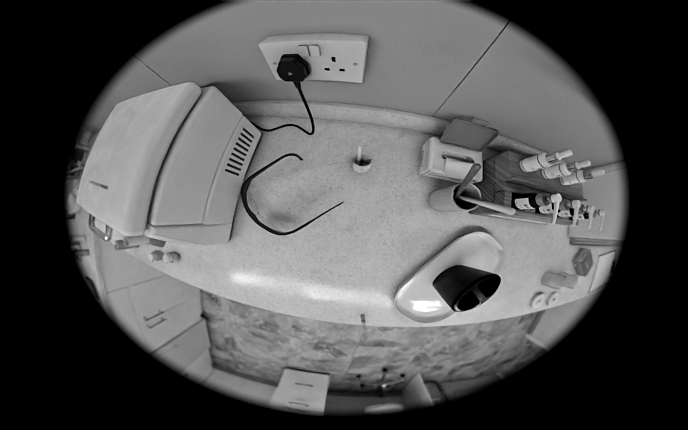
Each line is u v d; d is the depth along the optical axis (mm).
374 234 345
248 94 302
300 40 140
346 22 123
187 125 173
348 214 351
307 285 329
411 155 369
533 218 247
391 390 937
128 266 513
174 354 556
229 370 957
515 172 242
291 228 347
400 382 965
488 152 371
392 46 157
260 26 124
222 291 325
